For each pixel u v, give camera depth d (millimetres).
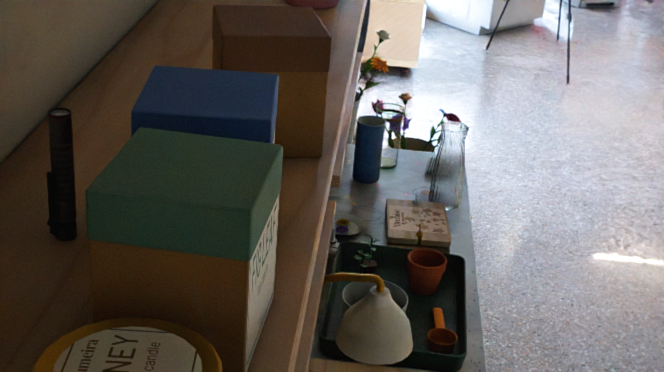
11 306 524
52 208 579
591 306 3450
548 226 3997
